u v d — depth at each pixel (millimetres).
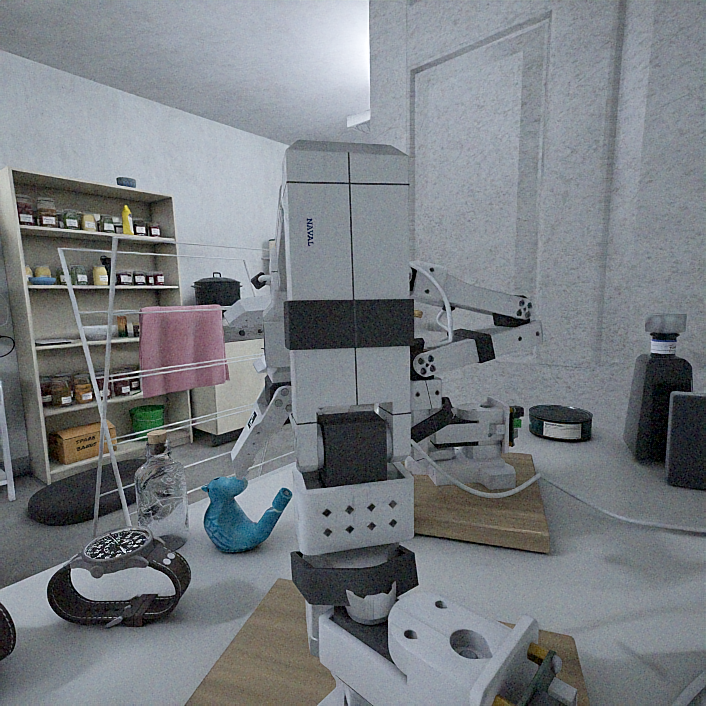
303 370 190
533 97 833
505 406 454
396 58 1001
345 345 191
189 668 265
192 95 3128
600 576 340
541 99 827
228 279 3257
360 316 192
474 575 342
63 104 2808
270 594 296
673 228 716
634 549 374
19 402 2739
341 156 183
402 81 997
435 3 928
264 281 343
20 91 2647
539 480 508
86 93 2898
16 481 2678
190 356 1877
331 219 185
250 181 3880
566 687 150
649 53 713
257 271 4002
